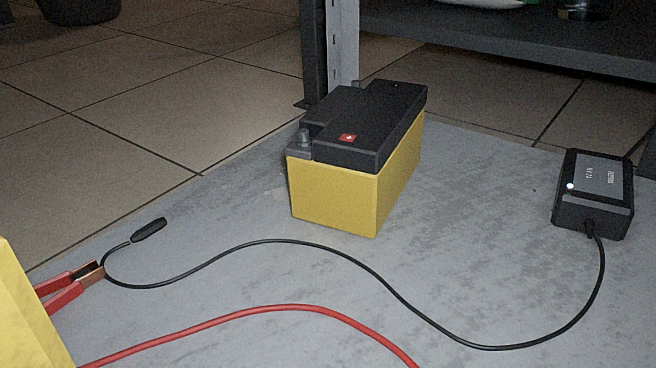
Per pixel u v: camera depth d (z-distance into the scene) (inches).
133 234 16.83
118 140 33.69
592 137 31.98
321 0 33.05
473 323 13.58
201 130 34.61
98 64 47.41
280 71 44.22
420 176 20.06
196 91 40.80
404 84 19.11
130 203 27.19
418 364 12.52
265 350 13.03
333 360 12.70
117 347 13.26
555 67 42.97
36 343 5.54
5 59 49.63
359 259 15.94
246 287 15.02
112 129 35.18
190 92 40.65
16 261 5.30
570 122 33.91
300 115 36.32
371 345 13.06
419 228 17.20
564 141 31.65
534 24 27.99
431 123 24.13
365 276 15.27
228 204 18.79
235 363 12.71
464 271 15.32
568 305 14.02
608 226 15.99
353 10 24.34
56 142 33.72
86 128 35.44
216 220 17.95
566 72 41.88
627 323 13.42
